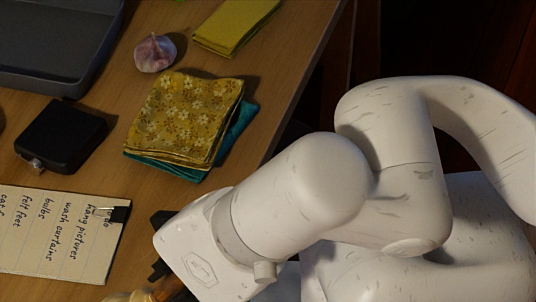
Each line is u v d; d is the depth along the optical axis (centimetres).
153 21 162.1
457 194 106.5
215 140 142.4
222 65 154.9
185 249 101.8
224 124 144.6
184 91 149.3
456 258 103.0
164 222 105.7
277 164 86.7
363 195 85.5
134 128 145.2
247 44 156.5
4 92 158.5
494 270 100.7
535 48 248.1
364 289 99.7
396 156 87.7
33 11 166.8
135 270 137.2
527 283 102.1
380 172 87.8
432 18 258.2
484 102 92.2
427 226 87.2
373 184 86.7
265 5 157.5
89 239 140.3
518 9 255.7
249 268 96.9
